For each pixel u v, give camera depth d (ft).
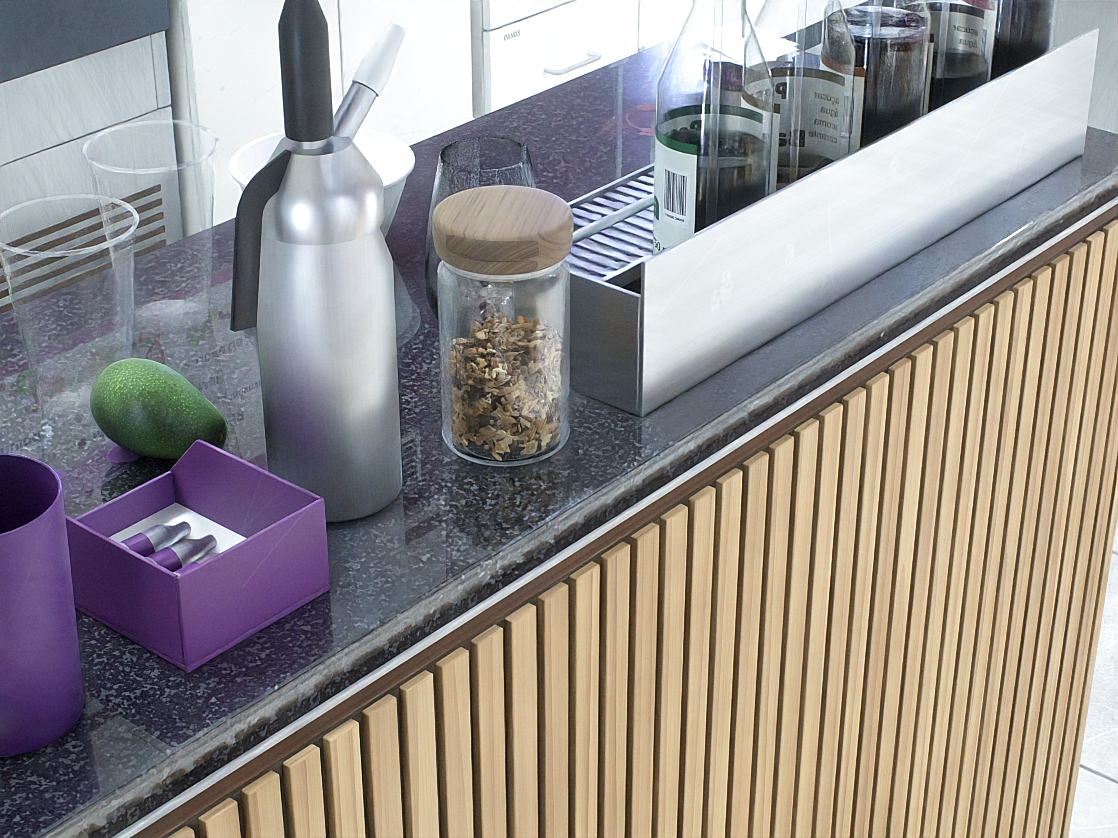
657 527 4.271
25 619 3.335
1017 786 6.375
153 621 3.660
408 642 3.864
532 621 4.026
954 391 5.138
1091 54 5.571
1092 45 5.558
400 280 5.038
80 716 3.544
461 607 3.957
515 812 4.200
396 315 4.873
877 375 4.838
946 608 5.535
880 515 5.055
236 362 4.669
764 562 4.694
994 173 5.351
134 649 3.714
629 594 4.306
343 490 4.039
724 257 4.493
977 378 5.216
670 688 4.521
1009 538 5.696
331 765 3.685
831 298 4.906
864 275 4.994
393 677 3.819
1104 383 5.869
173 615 3.608
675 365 4.479
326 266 3.825
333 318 3.860
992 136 5.278
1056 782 6.645
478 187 4.231
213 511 4.020
